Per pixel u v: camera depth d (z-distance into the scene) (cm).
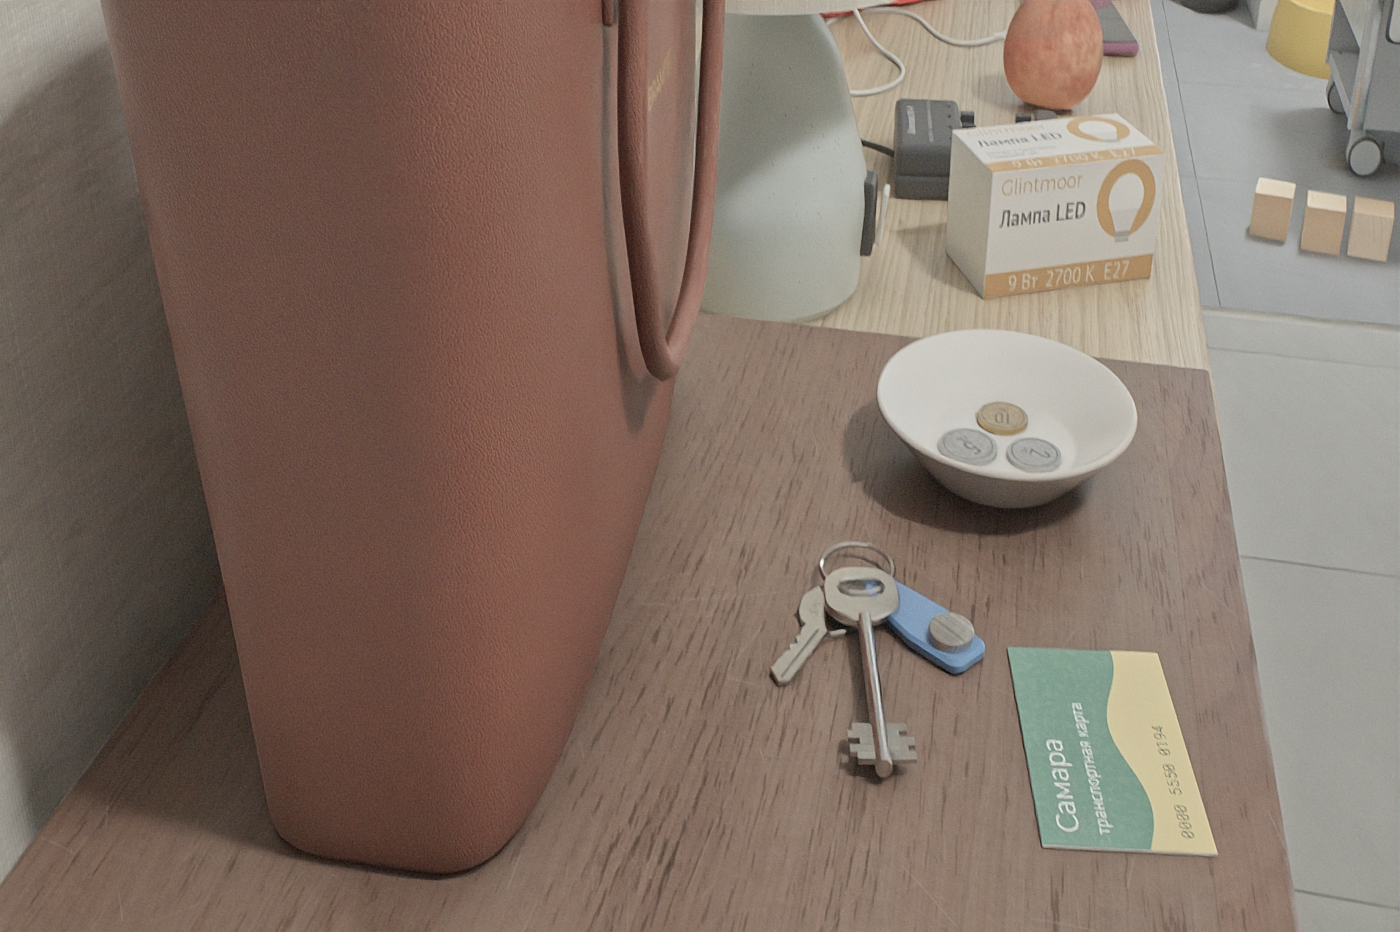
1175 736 48.9
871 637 51.9
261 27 33.9
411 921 43.1
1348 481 237.2
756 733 49.3
